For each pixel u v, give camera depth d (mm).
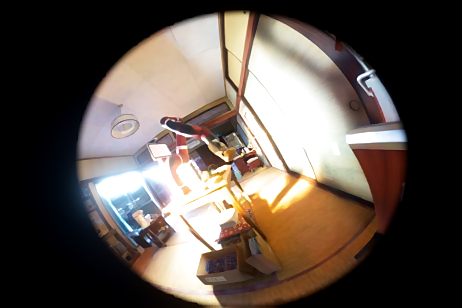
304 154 1248
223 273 404
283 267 456
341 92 383
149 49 466
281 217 1018
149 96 1249
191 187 1136
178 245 1137
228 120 5317
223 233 932
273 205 1305
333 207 734
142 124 1794
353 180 611
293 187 1464
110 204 1224
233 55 1048
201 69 1339
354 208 560
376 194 131
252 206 1528
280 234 798
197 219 1854
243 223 970
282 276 382
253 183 2447
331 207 750
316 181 1267
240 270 418
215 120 2778
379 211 144
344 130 524
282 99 942
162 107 1763
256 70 921
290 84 705
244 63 945
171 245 1167
